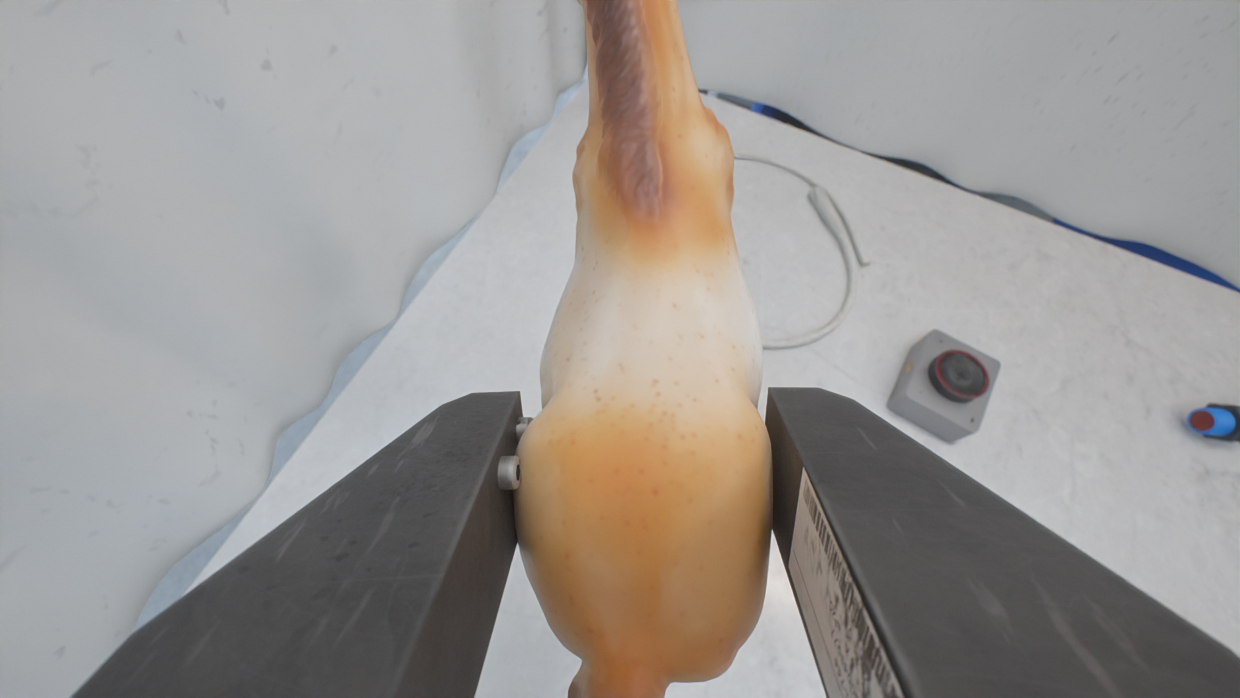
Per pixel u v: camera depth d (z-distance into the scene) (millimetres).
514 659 294
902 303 405
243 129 223
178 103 202
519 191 435
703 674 97
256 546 74
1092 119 385
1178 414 375
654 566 89
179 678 56
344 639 60
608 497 90
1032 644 56
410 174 341
